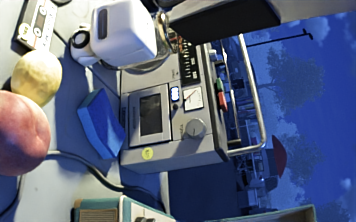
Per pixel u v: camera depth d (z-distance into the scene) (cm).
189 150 45.6
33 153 20.6
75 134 38.3
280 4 6.5
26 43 29.6
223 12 7.1
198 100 48.8
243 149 49.0
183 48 54.8
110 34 36.0
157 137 48.3
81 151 38.8
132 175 53.1
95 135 40.4
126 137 50.5
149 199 57.9
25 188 26.0
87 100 41.4
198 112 48.0
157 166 50.4
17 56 28.9
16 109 19.6
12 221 22.5
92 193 38.7
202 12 7.5
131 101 53.3
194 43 9.0
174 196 294.0
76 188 35.3
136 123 50.8
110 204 31.0
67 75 39.2
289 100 4019.2
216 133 45.3
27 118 20.2
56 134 34.0
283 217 53.4
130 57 39.6
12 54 28.1
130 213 30.4
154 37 42.4
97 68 48.7
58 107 35.7
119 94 55.6
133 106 52.6
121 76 57.2
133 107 52.5
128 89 55.0
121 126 47.6
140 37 36.3
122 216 29.7
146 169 51.9
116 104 53.4
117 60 39.8
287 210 50.0
